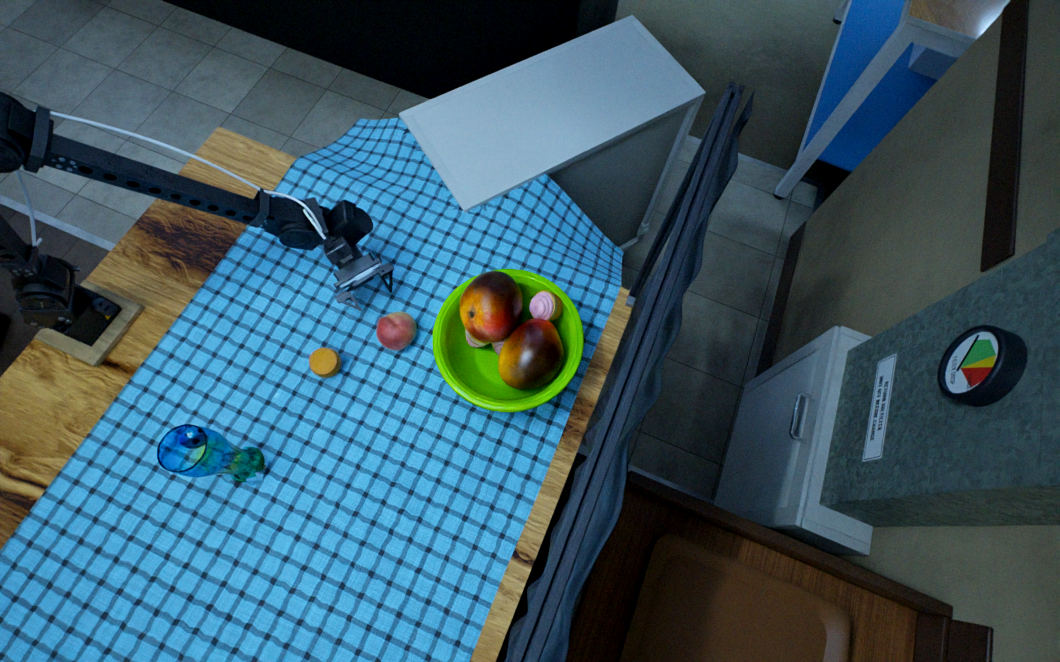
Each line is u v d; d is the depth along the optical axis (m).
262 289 1.118
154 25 2.390
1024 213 0.892
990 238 0.939
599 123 1.324
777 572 0.774
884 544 0.908
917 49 2.194
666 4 2.629
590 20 1.862
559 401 1.061
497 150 1.275
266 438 1.002
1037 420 0.589
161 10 2.427
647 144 1.480
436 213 1.213
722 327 1.969
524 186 1.256
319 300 1.116
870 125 2.077
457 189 1.226
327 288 1.128
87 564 0.905
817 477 0.980
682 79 1.398
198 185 0.812
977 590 0.701
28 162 0.655
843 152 2.017
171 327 1.075
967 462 0.662
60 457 0.970
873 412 0.903
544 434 1.035
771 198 2.208
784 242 2.128
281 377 1.049
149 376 1.034
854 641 0.745
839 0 2.711
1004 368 0.635
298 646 0.876
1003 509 0.651
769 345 1.875
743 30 2.588
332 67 2.353
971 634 0.677
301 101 2.270
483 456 1.012
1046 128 0.921
